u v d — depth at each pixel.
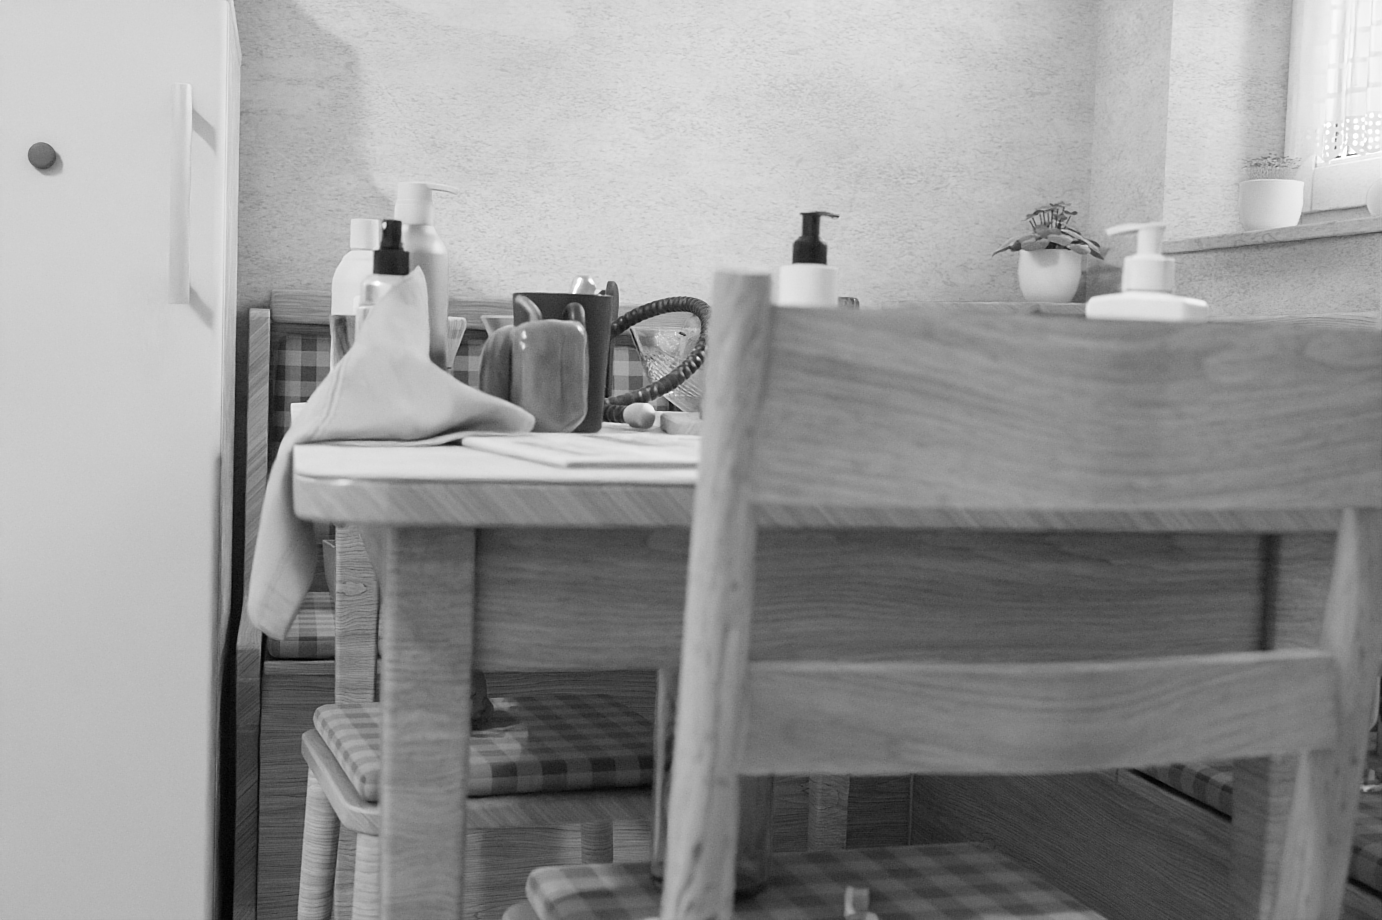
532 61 2.644
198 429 1.959
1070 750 0.833
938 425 0.786
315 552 1.205
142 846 1.975
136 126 1.922
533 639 1.050
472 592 1.025
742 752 0.806
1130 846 1.774
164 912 1.986
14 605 1.926
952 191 2.815
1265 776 1.162
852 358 0.778
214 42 1.935
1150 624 1.145
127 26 1.913
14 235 1.900
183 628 1.970
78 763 1.953
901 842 2.389
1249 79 2.651
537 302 1.471
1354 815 0.919
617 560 1.059
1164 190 2.630
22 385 1.913
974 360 0.787
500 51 2.632
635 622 1.064
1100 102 2.842
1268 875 1.163
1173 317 1.108
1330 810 0.912
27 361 1.912
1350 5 2.438
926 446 0.786
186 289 1.892
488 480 0.967
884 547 1.098
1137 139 2.716
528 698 1.777
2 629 1.925
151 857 1.979
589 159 2.674
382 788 1.029
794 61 2.740
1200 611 1.153
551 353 1.353
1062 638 1.131
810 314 0.774
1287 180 2.428
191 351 1.952
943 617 1.111
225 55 1.946
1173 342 0.810
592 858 1.824
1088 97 2.860
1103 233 2.823
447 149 2.623
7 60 1.887
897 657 1.105
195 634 1.973
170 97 1.929
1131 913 1.769
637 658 1.066
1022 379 0.791
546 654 1.052
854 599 1.096
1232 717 0.872
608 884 1.163
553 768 1.503
